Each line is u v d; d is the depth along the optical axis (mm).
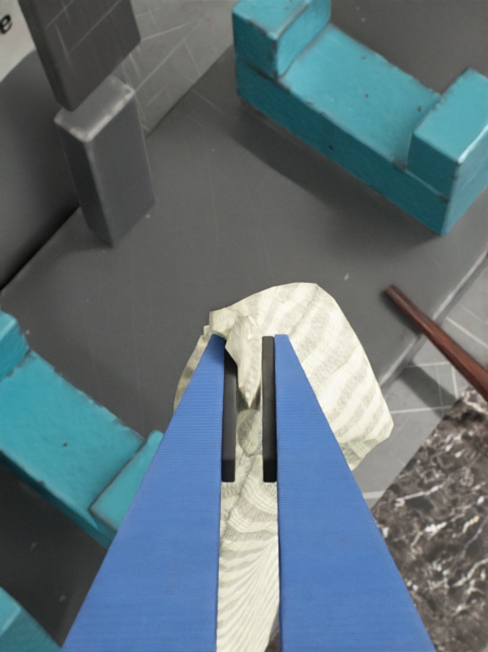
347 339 235
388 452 622
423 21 679
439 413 628
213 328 222
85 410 574
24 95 558
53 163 614
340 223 642
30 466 566
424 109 620
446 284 629
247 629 364
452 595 597
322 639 162
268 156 655
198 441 198
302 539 179
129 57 700
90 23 493
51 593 584
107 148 568
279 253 637
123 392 615
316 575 172
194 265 636
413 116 619
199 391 209
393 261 634
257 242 639
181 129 662
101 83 559
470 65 670
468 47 673
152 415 611
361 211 643
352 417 234
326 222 642
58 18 476
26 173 599
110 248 641
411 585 599
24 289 634
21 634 500
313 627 164
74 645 161
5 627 480
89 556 589
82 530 593
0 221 606
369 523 181
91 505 525
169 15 709
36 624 510
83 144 552
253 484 255
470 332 642
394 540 606
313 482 189
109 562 174
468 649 588
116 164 584
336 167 652
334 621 165
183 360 620
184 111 665
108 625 164
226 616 311
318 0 609
